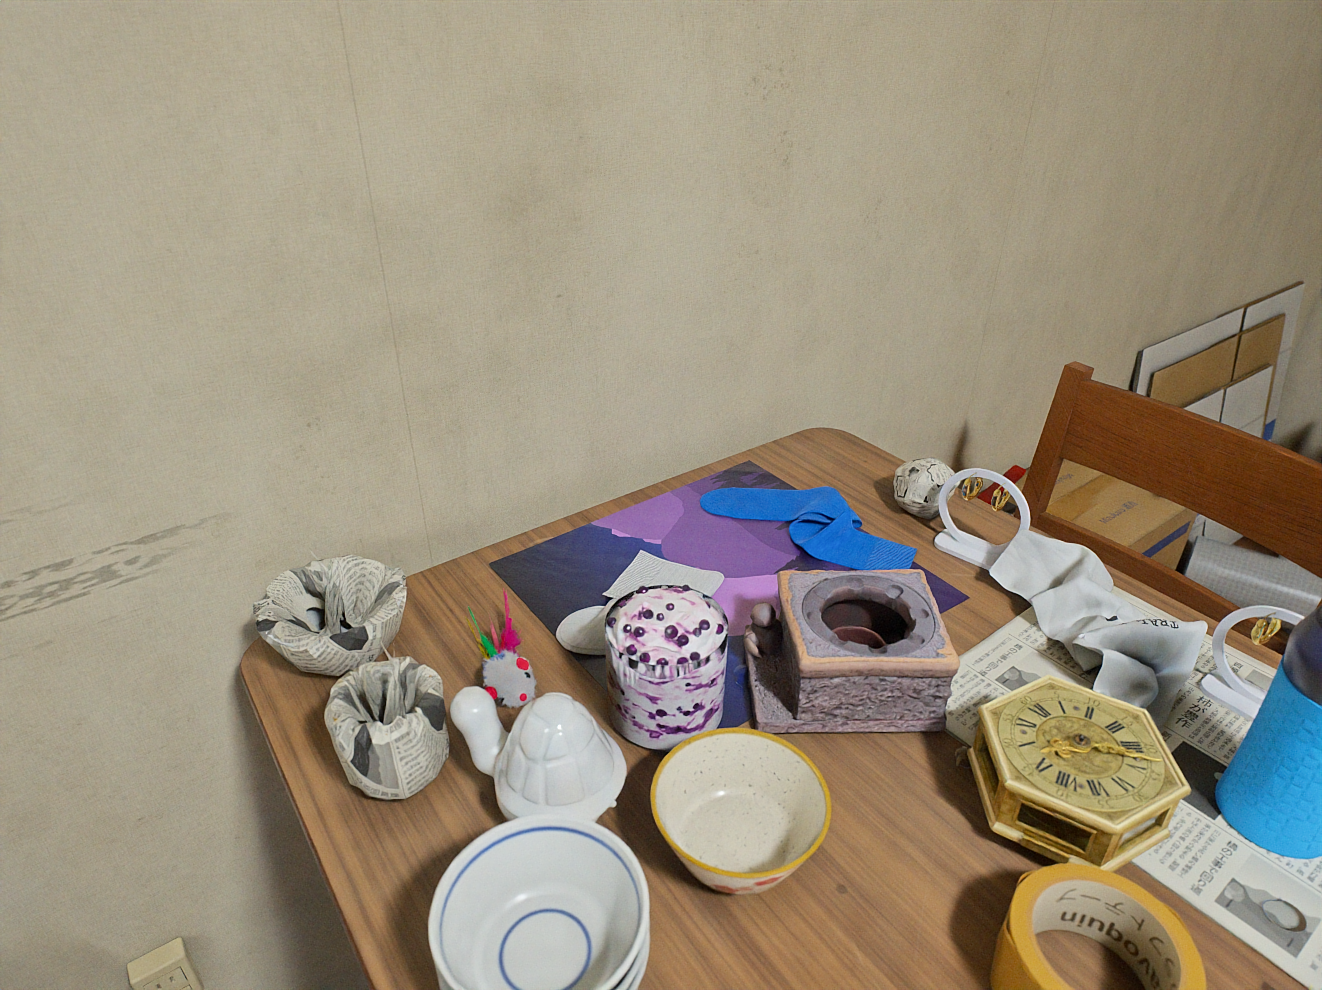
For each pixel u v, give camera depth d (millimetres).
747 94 897
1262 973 534
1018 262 1321
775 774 619
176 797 860
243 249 681
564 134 797
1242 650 782
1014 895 522
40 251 606
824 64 939
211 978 990
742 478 1034
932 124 1078
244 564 796
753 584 861
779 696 711
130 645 766
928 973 534
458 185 760
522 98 760
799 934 555
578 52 771
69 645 734
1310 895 576
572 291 876
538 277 846
